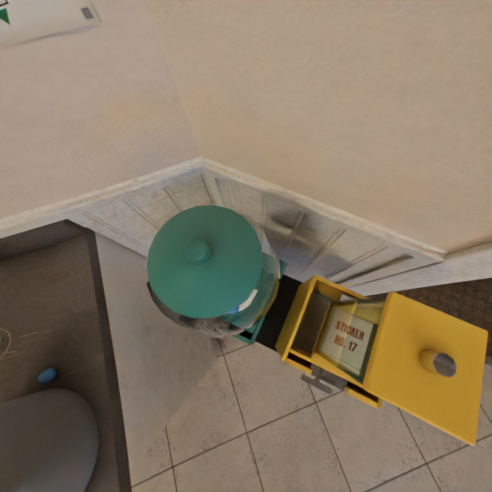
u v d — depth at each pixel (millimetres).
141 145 363
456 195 265
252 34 204
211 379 1199
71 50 235
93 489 363
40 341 430
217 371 1210
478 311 1280
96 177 390
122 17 226
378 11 159
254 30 200
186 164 435
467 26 149
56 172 355
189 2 205
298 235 569
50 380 396
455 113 193
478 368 208
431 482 1062
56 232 455
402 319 221
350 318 407
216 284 218
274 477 1072
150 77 279
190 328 973
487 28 147
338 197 365
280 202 436
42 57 233
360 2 159
